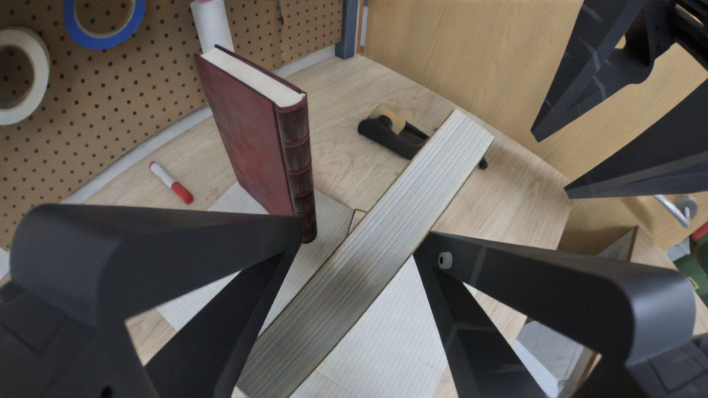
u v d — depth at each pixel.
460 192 0.485
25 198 0.288
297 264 0.389
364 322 0.349
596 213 0.548
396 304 0.365
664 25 0.063
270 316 0.344
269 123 0.240
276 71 0.638
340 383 0.302
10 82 0.196
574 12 0.369
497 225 0.449
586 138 0.487
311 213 0.353
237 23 0.452
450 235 0.077
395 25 0.682
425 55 0.677
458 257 0.065
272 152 0.275
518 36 0.481
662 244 0.427
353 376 0.308
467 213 0.459
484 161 0.510
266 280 0.069
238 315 0.059
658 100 0.326
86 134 0.345
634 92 0.359
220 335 0.053
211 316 0.057
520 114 0.582
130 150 0.460
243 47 0.496
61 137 0.308
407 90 0.658
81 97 0.307
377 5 0.678
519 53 0.502
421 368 0.317
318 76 0.670
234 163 0.401
